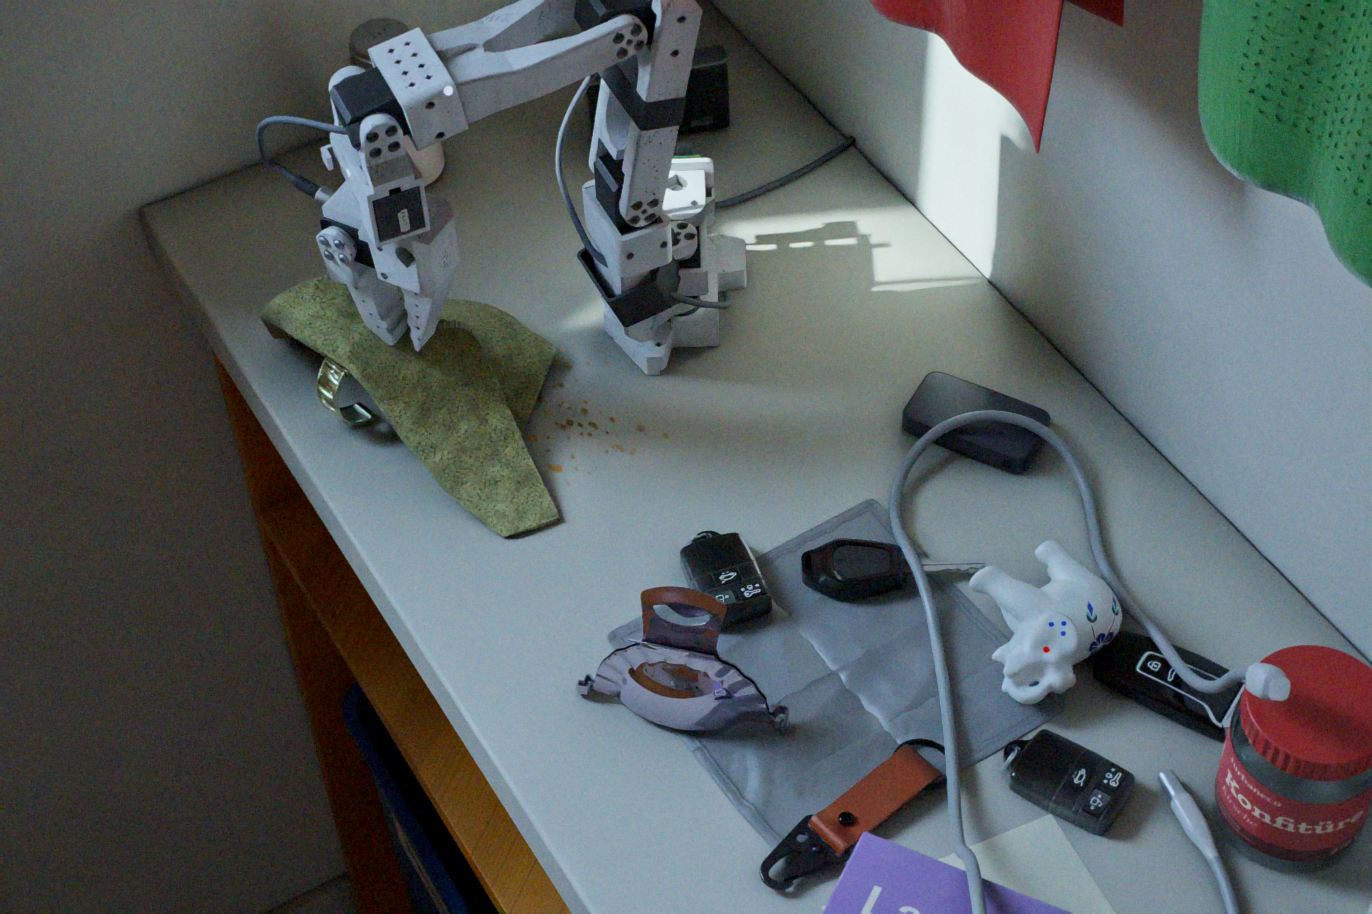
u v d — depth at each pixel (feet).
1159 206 3.872
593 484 4.165
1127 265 4.038
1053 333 4.373
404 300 4.165
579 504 4.133
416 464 4.210
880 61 4.549
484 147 4.812
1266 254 3.655
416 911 6.455
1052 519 4.078
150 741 5.879
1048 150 4.118
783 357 4.370
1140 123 3.822
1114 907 3.545
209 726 5.965
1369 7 2.773
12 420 4.930
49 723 5.630
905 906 3.278
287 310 4.098
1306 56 2.917
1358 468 3.669
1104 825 3.610
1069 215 4.145
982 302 4.456
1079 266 4.186
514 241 4.612
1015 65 3.629
